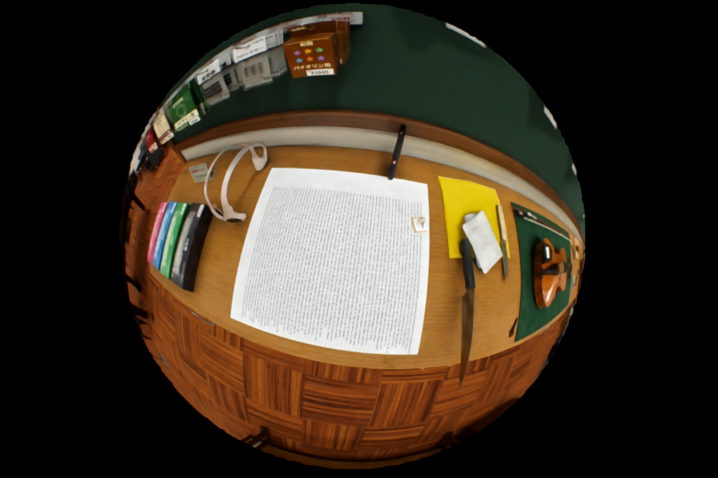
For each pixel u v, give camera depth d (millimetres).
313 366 932
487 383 777
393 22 98
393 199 393
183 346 843
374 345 295
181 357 779
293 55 113
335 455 519
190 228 323
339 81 252
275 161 434
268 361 924
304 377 899
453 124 292
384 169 422
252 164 435
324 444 617
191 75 98
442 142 336
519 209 382
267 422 682
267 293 325
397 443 605
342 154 437
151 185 1550
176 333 877
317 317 313
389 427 719
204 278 329
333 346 294
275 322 307
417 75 211
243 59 104
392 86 248
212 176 426
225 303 313
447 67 170
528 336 261
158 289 1001
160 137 173
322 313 316
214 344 920
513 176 375
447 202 393
